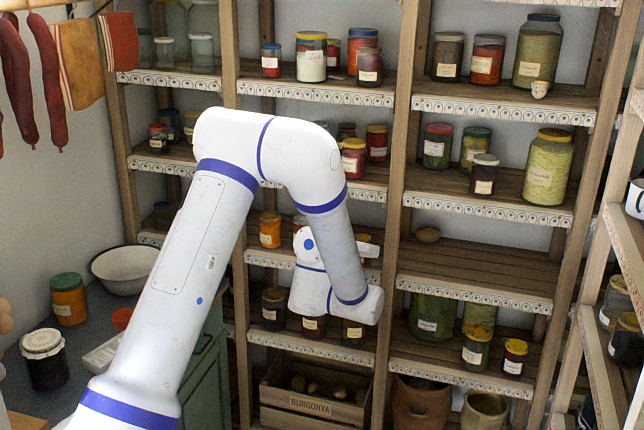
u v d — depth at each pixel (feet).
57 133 4.234
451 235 6.658
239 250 6.248
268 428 7.305
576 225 5.105
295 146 3.279
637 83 4.319
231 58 5.385
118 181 6.391
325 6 6.018
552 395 5.879
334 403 6.839
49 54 4.009
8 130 4.810
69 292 5.287
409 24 4.820
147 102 6.724
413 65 4.977
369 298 4.749
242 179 3.385
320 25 6.112
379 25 5.942
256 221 6.945
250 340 6.727
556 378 6.110
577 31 5.457
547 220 5.163
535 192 5.221
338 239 3.954
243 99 6.705
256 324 6.851
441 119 6.152
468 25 5.704
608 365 4.395
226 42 5.336
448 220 6.594
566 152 5.075
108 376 2.987
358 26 6.006
